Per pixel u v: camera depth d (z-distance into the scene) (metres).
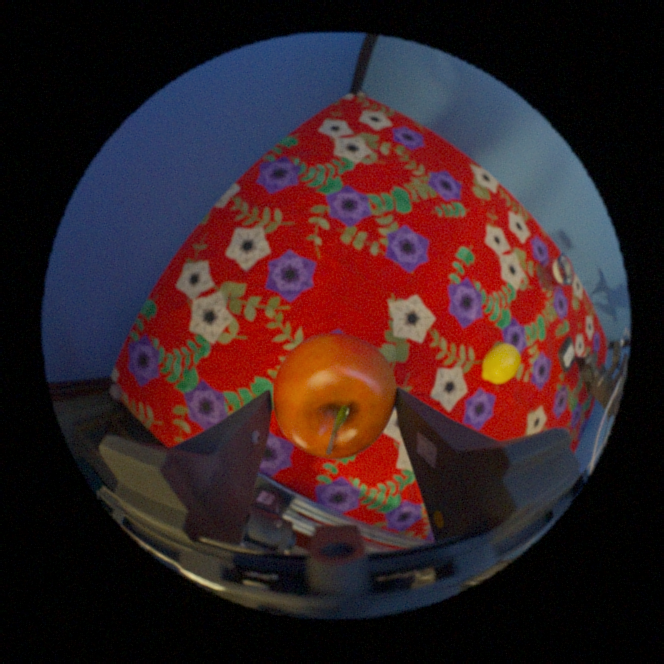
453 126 0.387
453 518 0.062
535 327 0.424
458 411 0.391
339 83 0.359
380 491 0.366
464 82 0.248
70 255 0.141
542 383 0.418
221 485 0.067
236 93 0.208
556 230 0.418
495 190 0.441
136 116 0.100
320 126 0.407
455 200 0.423
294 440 0.109
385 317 0.388
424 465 0.086
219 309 0.363
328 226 0.390
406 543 0.345
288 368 0.111
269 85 0.238
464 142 0.411
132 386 0.334
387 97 0.404
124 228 0.217
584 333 0.451
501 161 0.387
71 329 0.188
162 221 0.281
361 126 0.416
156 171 0.207
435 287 0.402
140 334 0.344
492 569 0.185
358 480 0.365
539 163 0.308
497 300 0.415
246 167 0.374
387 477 0.370
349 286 0.386
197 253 0.365
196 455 0.057
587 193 0.238
